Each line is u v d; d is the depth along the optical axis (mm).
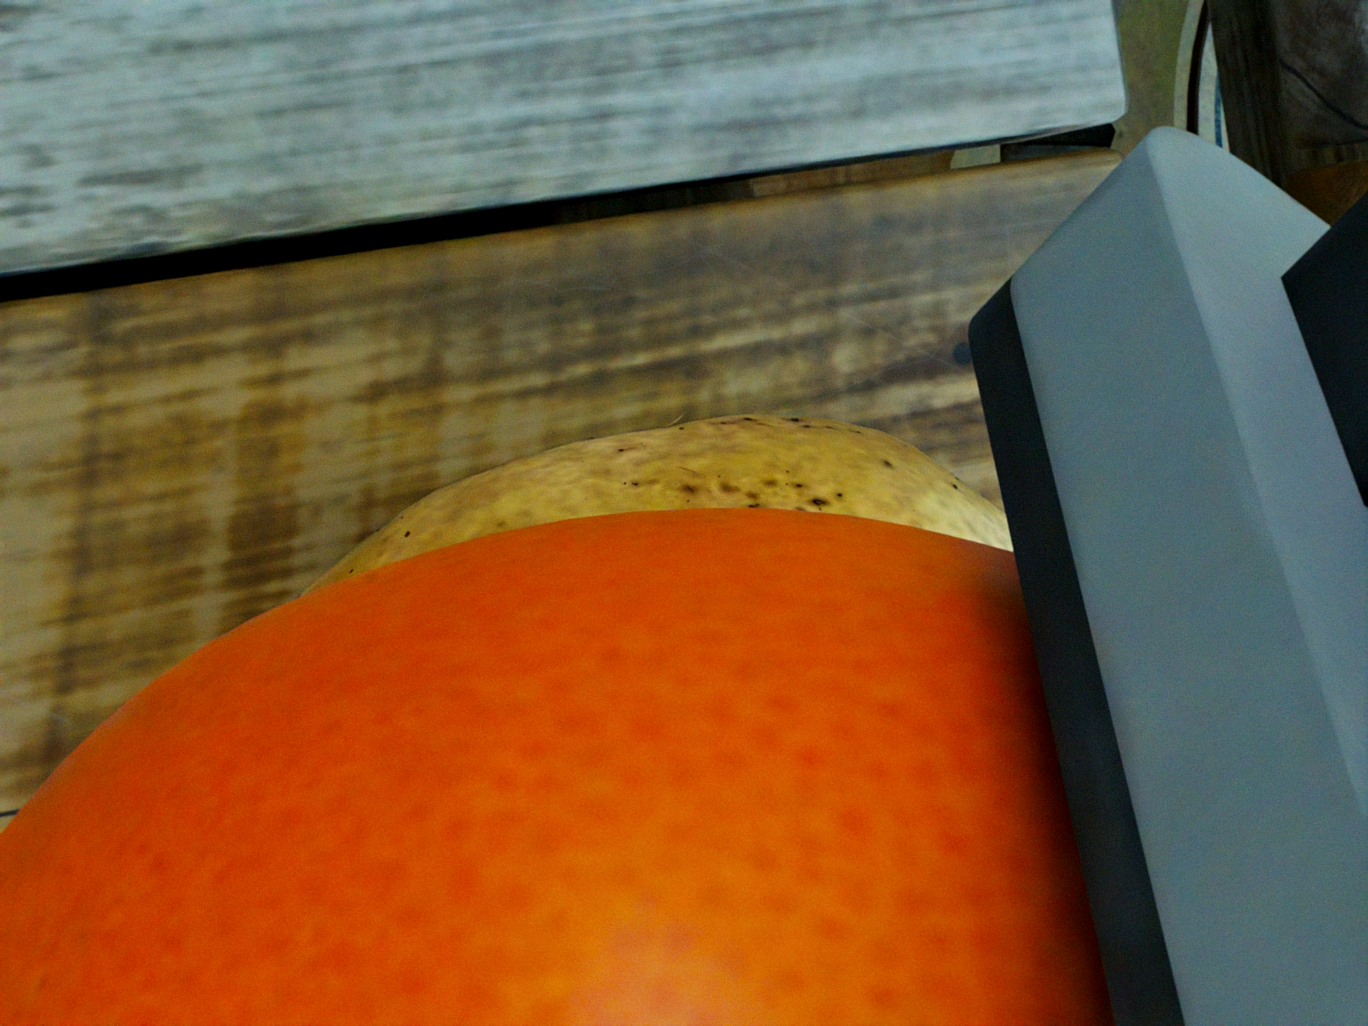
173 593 415
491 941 84
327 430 423
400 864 85
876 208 453
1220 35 730
